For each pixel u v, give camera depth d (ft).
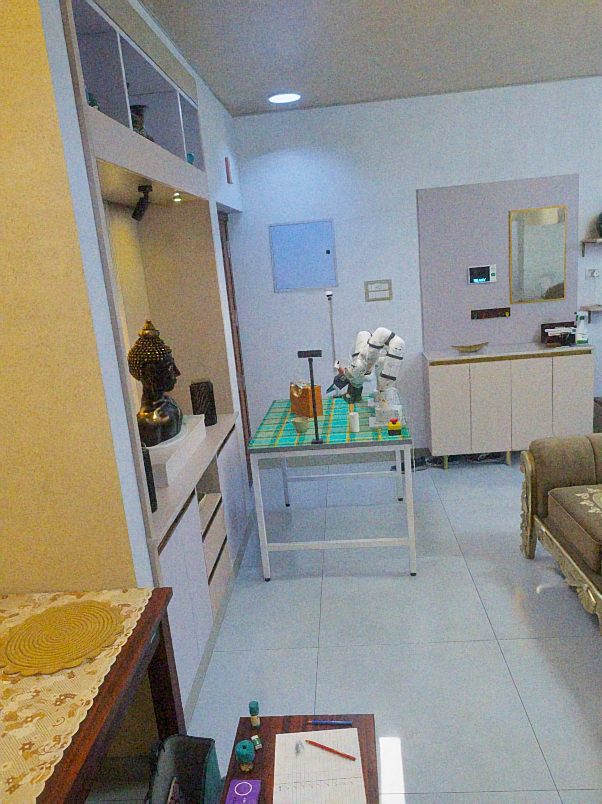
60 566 6.611
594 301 15.814
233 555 11.324
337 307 16.233
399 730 7.581
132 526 6.592
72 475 6.348
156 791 5.750
